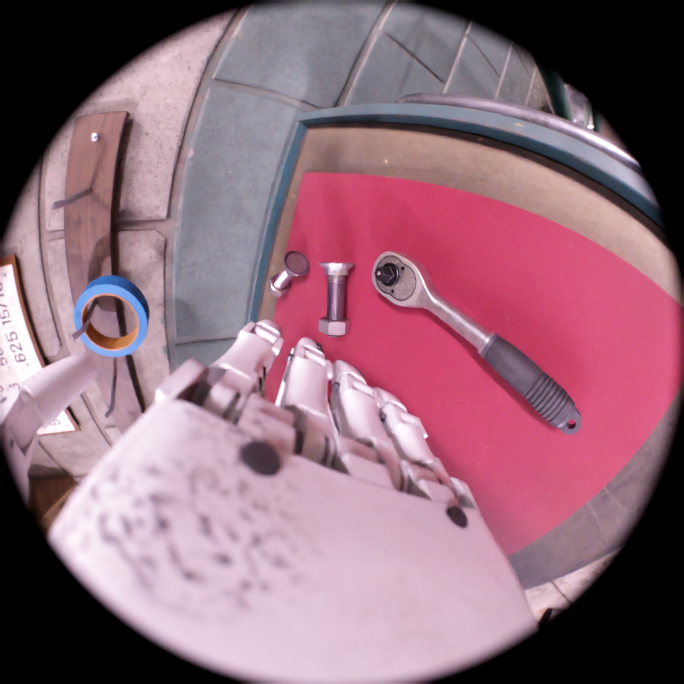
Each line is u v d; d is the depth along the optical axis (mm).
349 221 189
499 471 116
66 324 230
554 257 85
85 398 312
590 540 61
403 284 143
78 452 342
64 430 286
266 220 288
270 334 88
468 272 123
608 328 67
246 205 315
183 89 151
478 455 127
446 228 129
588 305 75
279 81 204
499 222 103
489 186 105
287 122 256
